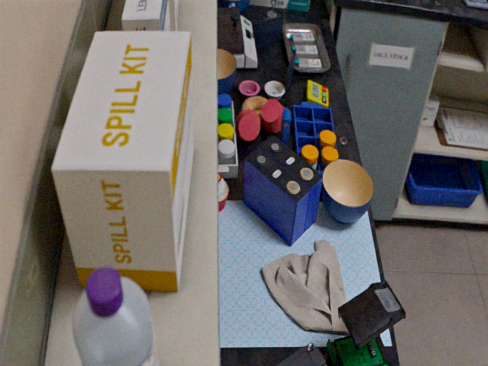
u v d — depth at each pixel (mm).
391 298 1005
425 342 2176
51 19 571
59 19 603
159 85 537
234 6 1556
